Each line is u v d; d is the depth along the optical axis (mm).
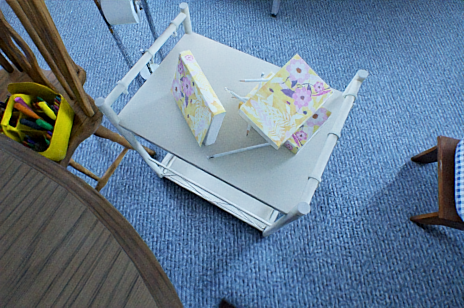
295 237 1028
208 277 981
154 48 685
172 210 1085
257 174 615
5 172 361
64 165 708
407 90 1288
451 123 1209
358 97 1280
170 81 732
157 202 1100
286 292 953
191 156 639
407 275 964
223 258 1005
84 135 740
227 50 771
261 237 1032
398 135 1192
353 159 1152
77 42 1481
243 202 1067
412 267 974
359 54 1387
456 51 1377
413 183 1101
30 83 650
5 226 332
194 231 1049
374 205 1069
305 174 612
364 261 987
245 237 1034
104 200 355
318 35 1450
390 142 1179
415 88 1291
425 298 933
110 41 1477
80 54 1444
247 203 1064
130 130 674
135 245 325
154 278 308
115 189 1128
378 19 1485
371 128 1210
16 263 314
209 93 558
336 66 1360
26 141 631
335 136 566
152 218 1074
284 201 588
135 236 334
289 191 597
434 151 1033
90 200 348
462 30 1434
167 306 296
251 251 1013
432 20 1470
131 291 298
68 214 336
